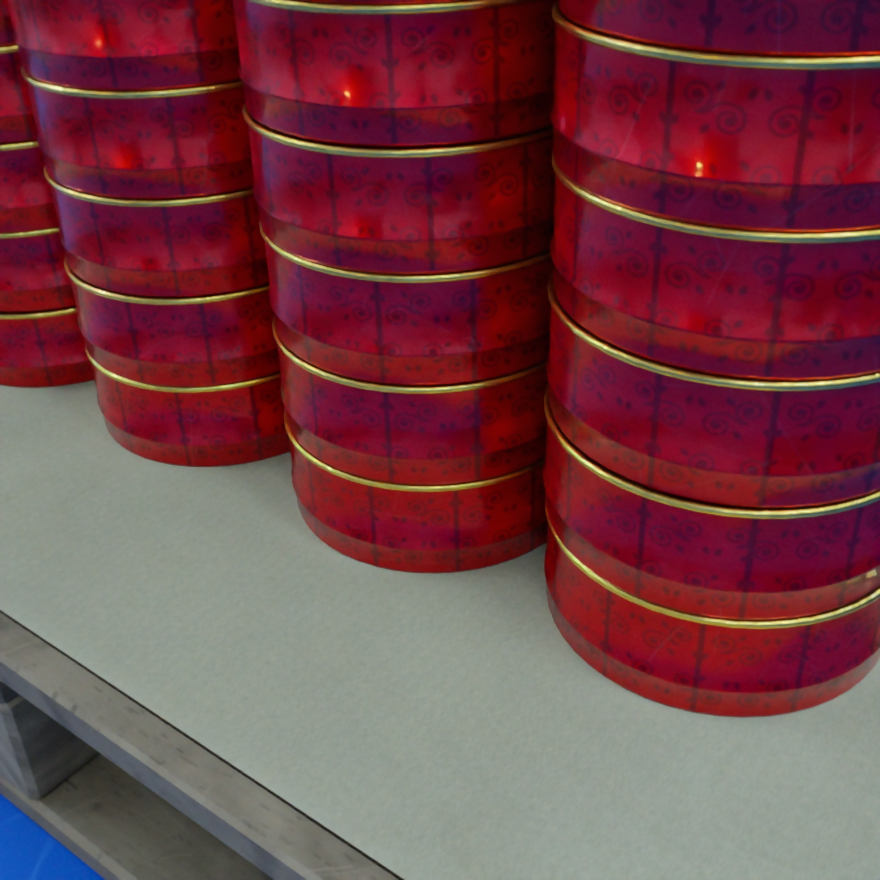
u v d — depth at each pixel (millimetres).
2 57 655
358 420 540
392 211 475
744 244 375
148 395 656
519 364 527
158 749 490
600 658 510
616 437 443
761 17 336
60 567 598
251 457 677
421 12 431
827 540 439
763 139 354
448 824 447
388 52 440
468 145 461
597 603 496
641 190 385
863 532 445
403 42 438
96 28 540
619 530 463
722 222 373
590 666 520
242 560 598
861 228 368
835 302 382
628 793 457
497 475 555
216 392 649
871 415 412
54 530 627
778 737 480
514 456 554
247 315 629
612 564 475
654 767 468
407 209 474
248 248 610
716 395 408
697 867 426
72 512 641
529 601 561
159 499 649
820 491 425
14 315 739
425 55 440
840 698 498
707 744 478
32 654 545
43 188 699
